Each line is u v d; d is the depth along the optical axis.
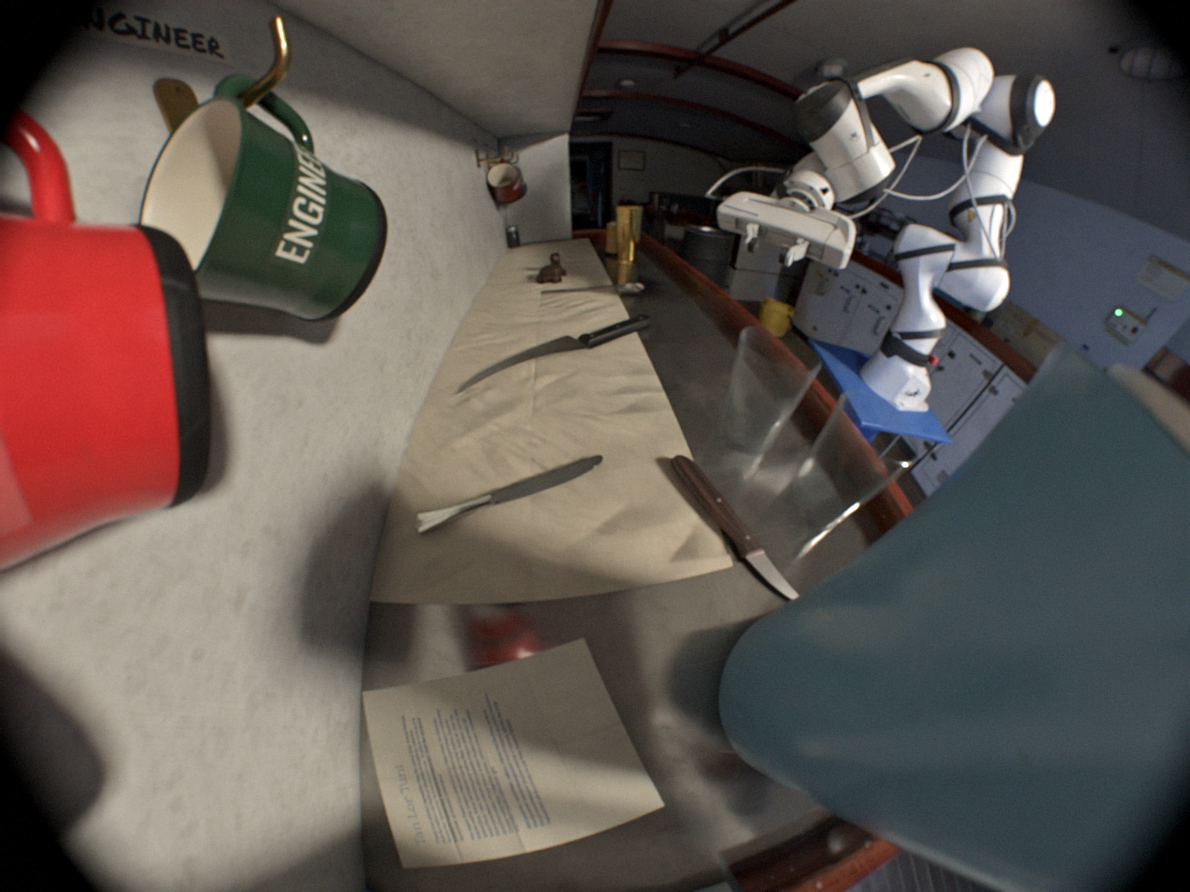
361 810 0.066
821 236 0.272
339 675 0.112
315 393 0.145
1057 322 0.508
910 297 0.394
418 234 0.279
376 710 0.117
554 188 0.777
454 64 0.154
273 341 0.104
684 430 0.295
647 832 0.084
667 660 0.161
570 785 0.105
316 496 0.139
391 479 0.237
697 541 0.217
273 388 0.107
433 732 0.116
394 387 0.254
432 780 0.094
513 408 0.313
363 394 0.203
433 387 0.341
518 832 0.080
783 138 1.844
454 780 0.097
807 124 0.215
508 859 0.067
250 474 0.089
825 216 0.274
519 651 0.162
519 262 0.724
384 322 0.232
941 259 0.298
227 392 0.075
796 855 0.058
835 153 0.228
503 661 0.156
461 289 0.454
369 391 0.211
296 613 0.099
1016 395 0.645
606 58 0.945
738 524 0.215
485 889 0.050
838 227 0.267
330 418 0.160
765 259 2.515
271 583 0.088
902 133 0.808
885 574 0.068
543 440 0.283
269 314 0.098
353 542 0.169
